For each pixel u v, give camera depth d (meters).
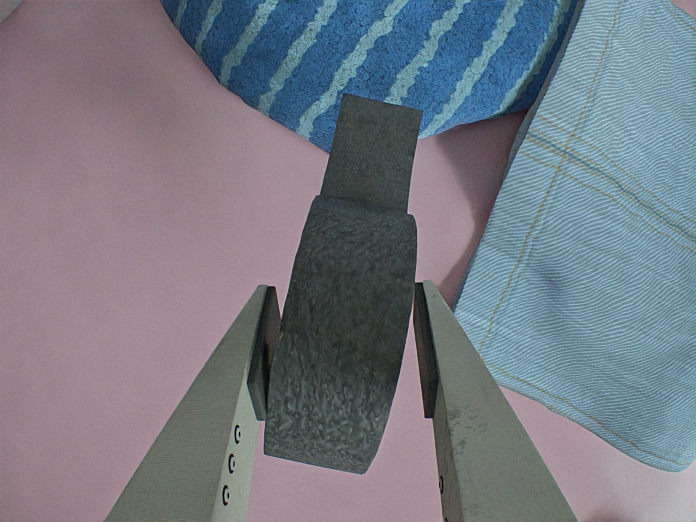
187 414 0.087
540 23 0.171
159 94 0.211
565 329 0.200
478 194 0.208
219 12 0.173
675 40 0.188
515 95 0.183
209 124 0.211
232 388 0.092
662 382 0.184
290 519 0.228
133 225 0.217
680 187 0.198
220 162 0.212
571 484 0.219
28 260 0.222
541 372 0.211
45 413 0.230
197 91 0.210
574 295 0.189
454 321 0.106
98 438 0.230
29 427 0.232
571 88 0.174
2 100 0.215
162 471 0.076
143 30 0.208
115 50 0.209
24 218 0.220
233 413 0.087
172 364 0.223
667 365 0.182
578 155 0.180
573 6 0.172
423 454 0.221
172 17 0.190
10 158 0.217
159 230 0.217
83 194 0.217
